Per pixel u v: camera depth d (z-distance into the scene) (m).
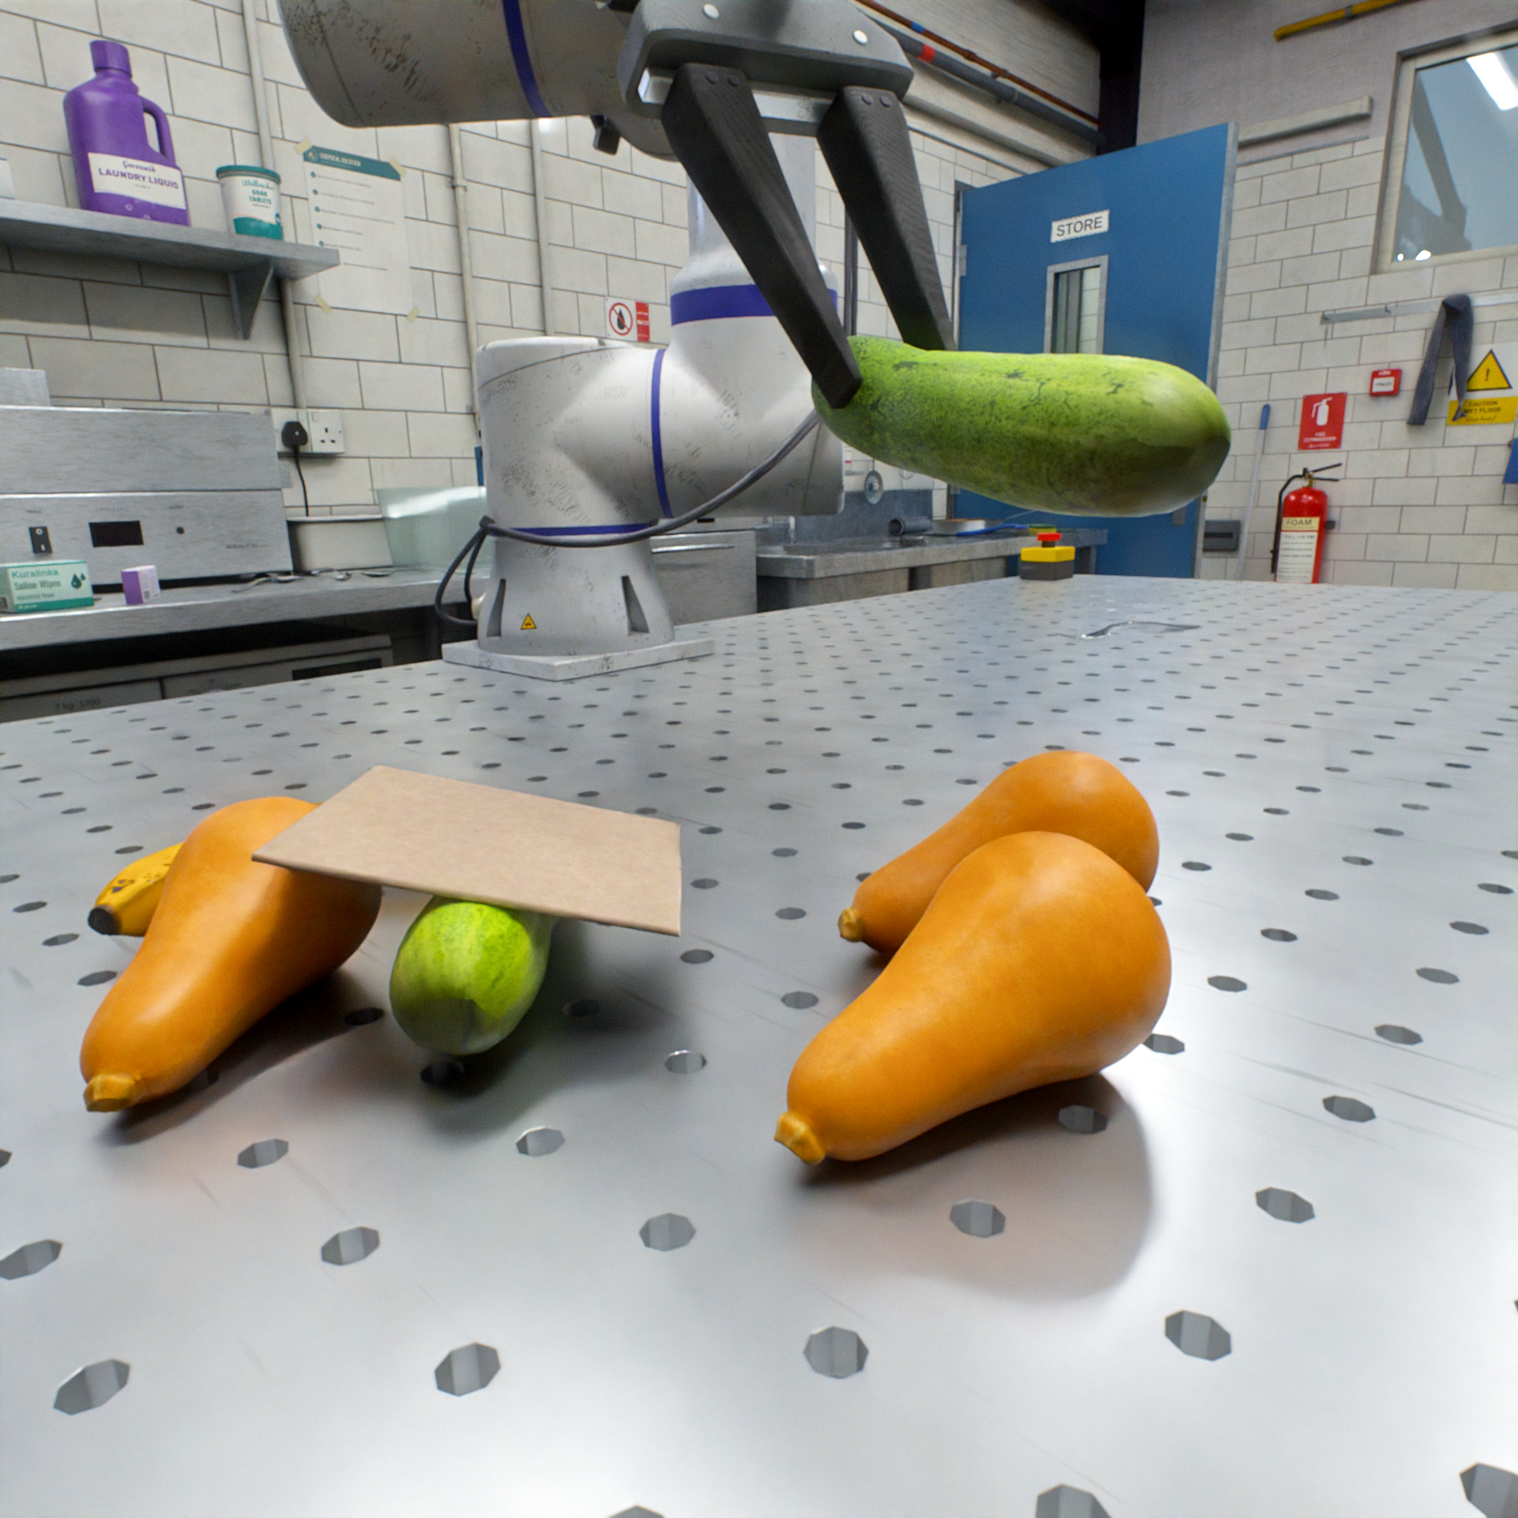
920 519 3.616
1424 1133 0.262
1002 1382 0.192
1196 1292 0.212
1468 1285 0.212
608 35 0.509
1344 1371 0.193
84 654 1.576
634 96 0.364
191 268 1.934
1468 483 3.578
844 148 0.388
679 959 0.370
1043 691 0.832
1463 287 3.477
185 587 1.654
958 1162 0.255
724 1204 0.242
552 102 0.544
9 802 0.590
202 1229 0.238
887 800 0.552
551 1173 0.255
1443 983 0.348
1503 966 0.349
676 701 0.829
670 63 0.356
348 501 2.222
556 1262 0.225
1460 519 3.615
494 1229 0.236
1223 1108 0.274
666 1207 0.242
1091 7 3.779
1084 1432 0.182
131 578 1.384
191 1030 0.287
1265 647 1.022
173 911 0.312
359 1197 0.248
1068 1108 0.277
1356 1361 0.195
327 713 0.819
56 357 1.805
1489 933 0.374
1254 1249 0.224
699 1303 0.213
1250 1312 0.207
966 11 3.496
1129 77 4.118
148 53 1.831
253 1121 0.279
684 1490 0.173
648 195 2.663
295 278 2.045
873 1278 0.218
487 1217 0.240
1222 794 0.548
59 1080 0.302
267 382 2.064
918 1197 0.243
